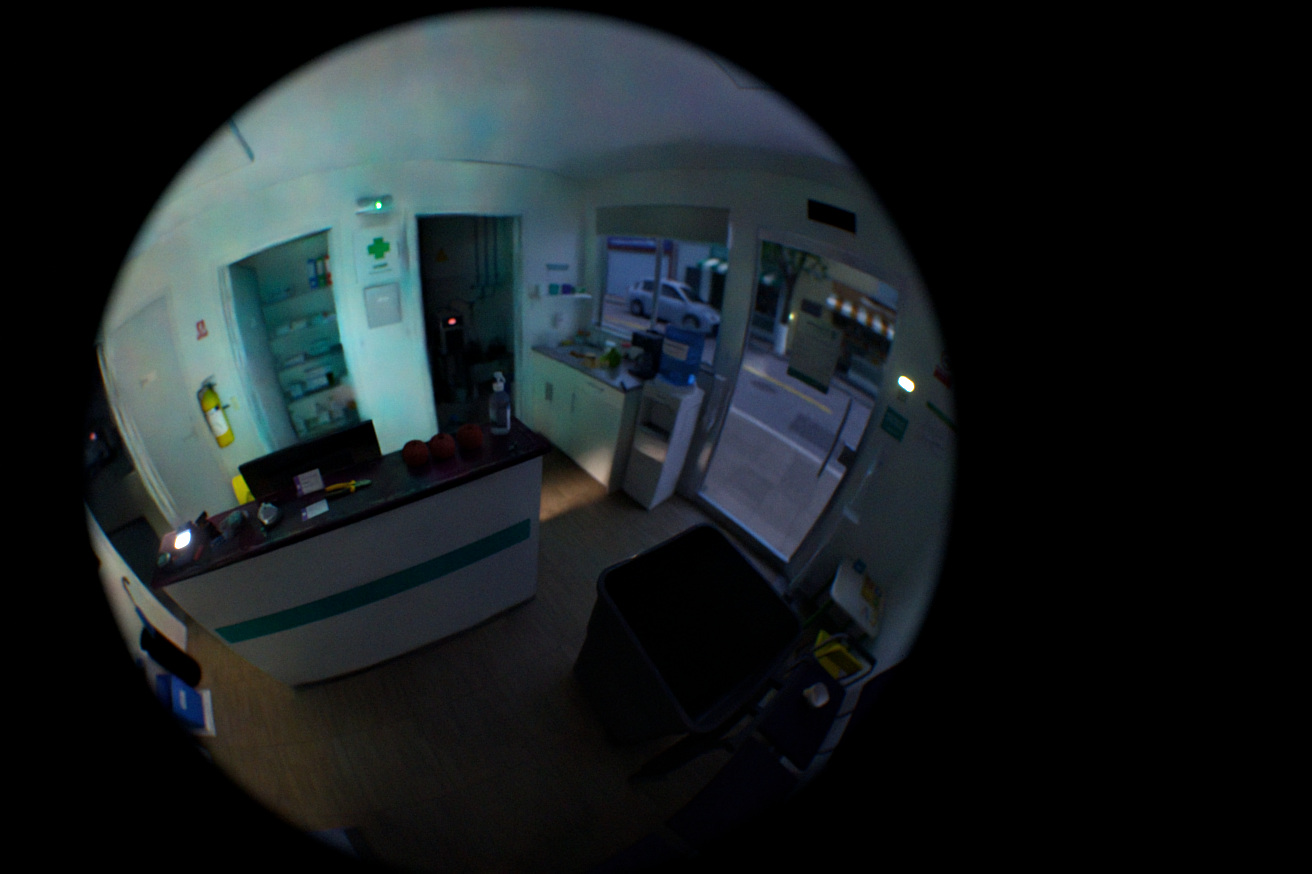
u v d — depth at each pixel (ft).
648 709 2.075
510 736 3.334
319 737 2.752
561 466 8.931
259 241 3.733
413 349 7.047
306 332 9.213
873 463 2.855
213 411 4.418
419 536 3.198
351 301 5.672
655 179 4.991
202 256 3.003
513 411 11.739
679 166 4.215
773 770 1.252
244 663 3.396
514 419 3.907
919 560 1.701
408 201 5.083
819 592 4.050
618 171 5.507
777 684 1.567
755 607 2.560
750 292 4.499
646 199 5.506
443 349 11.282
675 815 1.273
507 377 12.315
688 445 6.775
